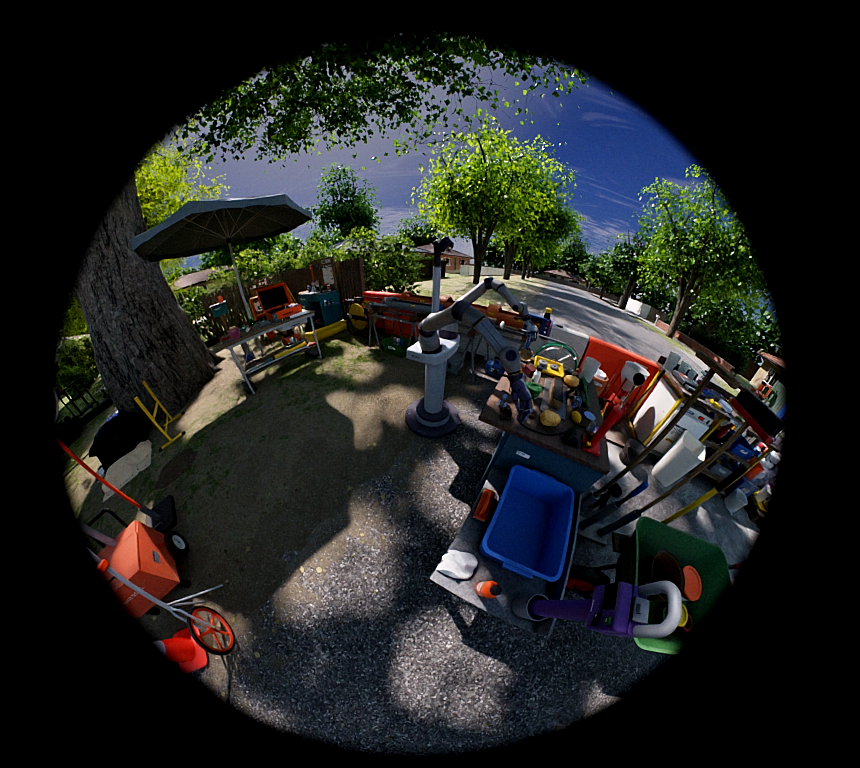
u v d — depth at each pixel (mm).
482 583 501
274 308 2339
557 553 505
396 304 2481
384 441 1684
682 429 1018
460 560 597
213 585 574
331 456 1532
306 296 3849
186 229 1093
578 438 721
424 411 1793
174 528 745
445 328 1438
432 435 1686
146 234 524
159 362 1543
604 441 694
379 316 2733
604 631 134
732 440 243
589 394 983
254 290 4567
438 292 1188
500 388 1016
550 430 768
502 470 959
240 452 1460
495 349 770
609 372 1916
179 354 1915
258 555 829
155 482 963
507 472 944
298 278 4831
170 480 1037
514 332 2296
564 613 256
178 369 1914
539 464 792
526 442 779
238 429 1687
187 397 2039
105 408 1593
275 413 1920
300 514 1113
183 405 1918
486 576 567
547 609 316
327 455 1537
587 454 649
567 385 1055
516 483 839
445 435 1717
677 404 996
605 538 857
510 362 693
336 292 3915
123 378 1128
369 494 1288
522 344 2063
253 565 769
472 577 569
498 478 926
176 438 1433
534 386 939
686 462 845
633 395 1786
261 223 1928
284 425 1785
